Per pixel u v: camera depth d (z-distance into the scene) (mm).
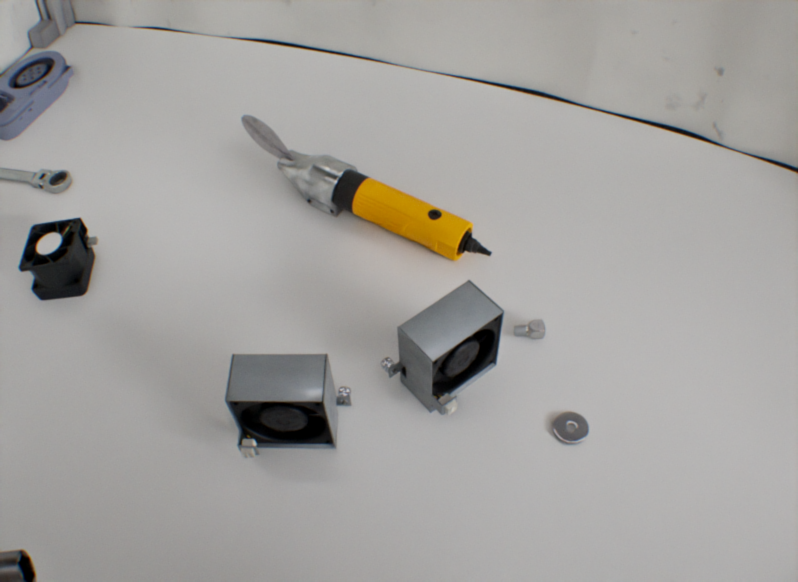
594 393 587
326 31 905
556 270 673
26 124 862
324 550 510
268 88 877
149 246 711
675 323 628
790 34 635
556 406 581
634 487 531
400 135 806
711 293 649
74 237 652
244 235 715
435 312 548
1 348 633
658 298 647
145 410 589
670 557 491
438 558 503
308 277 677
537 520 519
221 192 757
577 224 710
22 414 586
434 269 678
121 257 703
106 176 786
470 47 840
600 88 808
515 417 576
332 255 693
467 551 506
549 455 553
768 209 720
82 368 617
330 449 563
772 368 592
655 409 574
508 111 830
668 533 503
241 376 517
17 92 863
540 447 558
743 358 600
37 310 663
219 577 496
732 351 606
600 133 801
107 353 628
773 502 509
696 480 530
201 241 712
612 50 761
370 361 615
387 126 817
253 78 894
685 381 589
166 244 712
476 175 759
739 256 677
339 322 643
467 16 806
